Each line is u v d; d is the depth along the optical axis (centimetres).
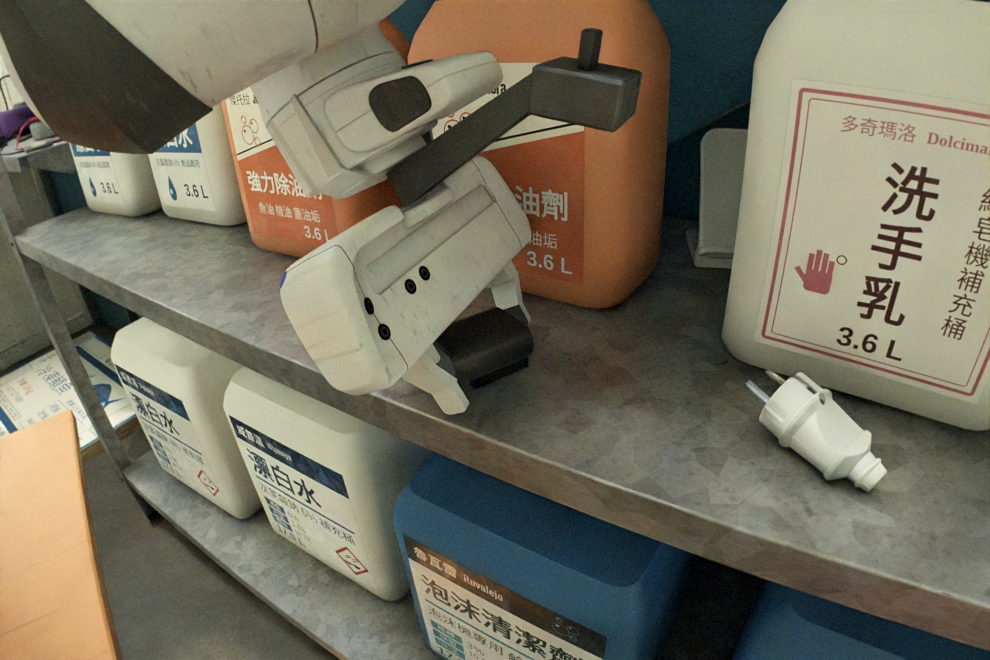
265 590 81.2
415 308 29.5
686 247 53.7
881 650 36.7
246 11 18.1
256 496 94.4
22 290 175.7
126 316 170.2
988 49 20.3
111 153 71.9
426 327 29.7
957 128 22.1
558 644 51.1
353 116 26.8
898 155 24.4
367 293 27.0
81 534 28.7
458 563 54.2
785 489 26.2
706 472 27.8
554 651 52.2
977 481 24.7
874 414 30.3
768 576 24.7
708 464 28.3
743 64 50.8
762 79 27.5
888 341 28.6
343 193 30.5
